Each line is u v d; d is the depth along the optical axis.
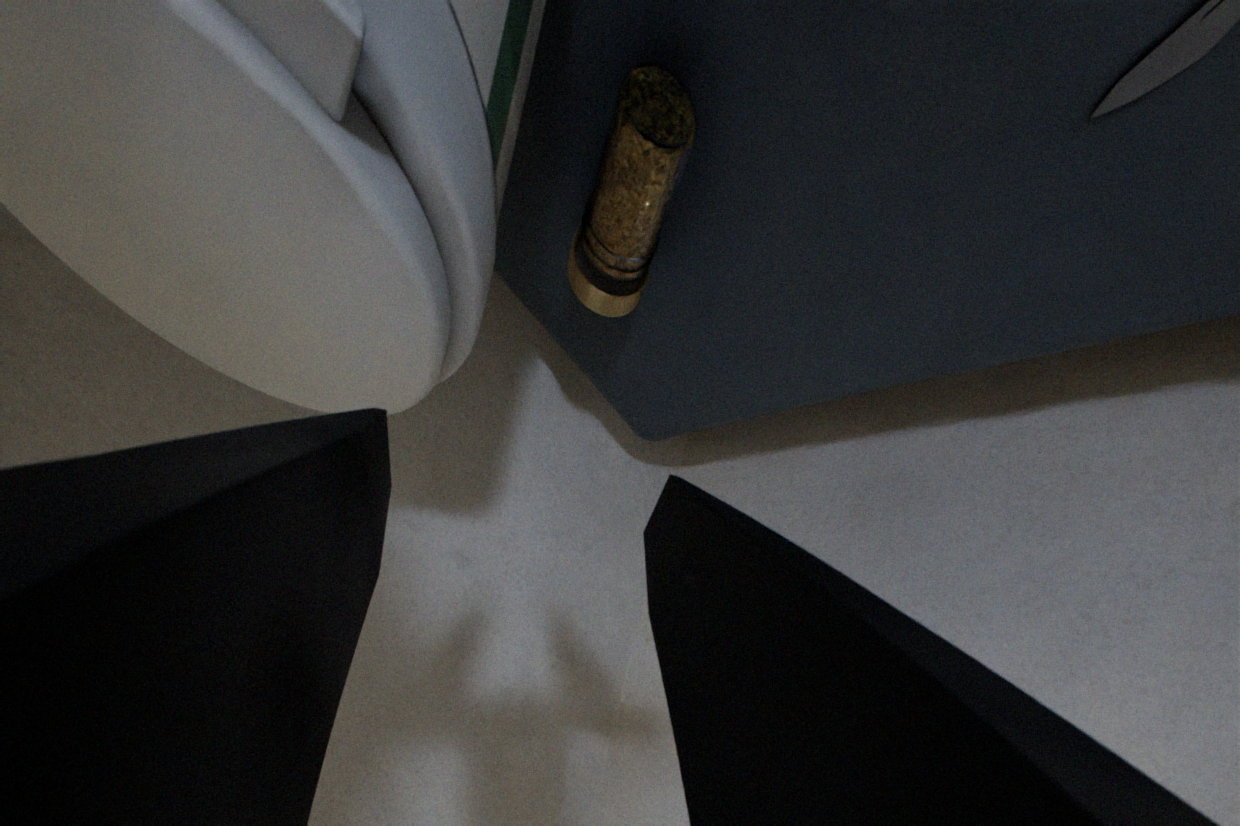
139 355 0.178
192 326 0.106
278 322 0.100
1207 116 0.111
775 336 0.228
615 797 0.514
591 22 0.128
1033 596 0.281
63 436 0.171
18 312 0.151
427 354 0.104
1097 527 0.258
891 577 0.339
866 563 0.351
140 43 0.052
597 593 0.437
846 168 0.150
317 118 0.060
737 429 0.422
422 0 0.059
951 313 0.189
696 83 0.138
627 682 0.507
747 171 0.159
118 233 0.082
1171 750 0.238
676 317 0.233
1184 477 0.231
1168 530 0.237
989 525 0.296
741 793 0.052
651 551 0.067
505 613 0.371
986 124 0.128
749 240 0.184
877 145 0.141
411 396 0.122
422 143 0.068
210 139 0.063
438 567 0.317
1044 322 0.180
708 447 0.443
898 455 0.333
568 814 0.508
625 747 0.507
